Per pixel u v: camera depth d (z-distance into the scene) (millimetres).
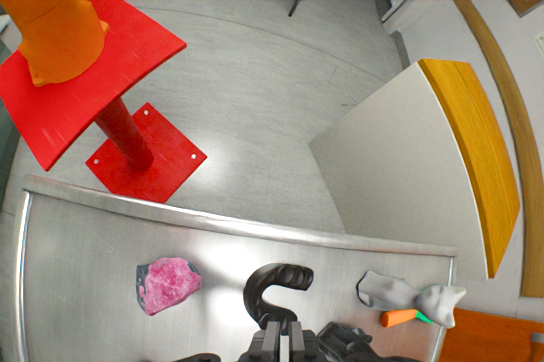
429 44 1332
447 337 804
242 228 193
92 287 155
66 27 205
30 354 118
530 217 591
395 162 737
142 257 173
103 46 309
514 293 595
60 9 173
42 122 263
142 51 328
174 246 182
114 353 149
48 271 144
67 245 154
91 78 297
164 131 1020
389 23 1637
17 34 621
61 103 277
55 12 170
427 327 246
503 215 527
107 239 166
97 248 163
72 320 143
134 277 168
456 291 133
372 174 871
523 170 652
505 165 601
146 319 164
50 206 154
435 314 130
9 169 752
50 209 154
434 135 549
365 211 995
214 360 68
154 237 178
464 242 546
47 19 167
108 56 309
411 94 566
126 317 159
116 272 164
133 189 943
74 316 145
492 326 581
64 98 279
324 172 1191
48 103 269
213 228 186
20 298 125
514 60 633
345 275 220
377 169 835
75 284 151
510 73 674
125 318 159
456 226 565
